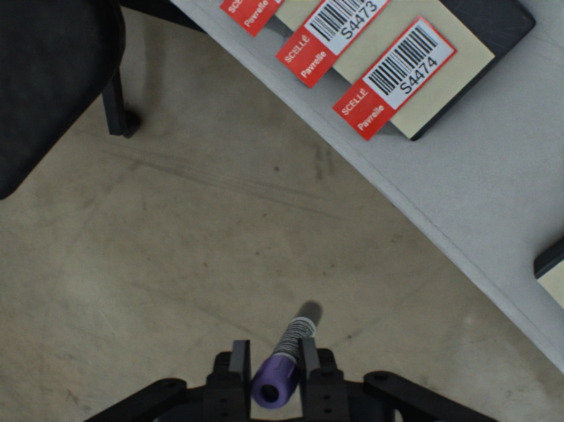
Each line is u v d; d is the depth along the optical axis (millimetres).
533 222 362
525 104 333
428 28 312
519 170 351
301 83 375
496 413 1348
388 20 318
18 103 783
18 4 714
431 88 327
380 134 372
